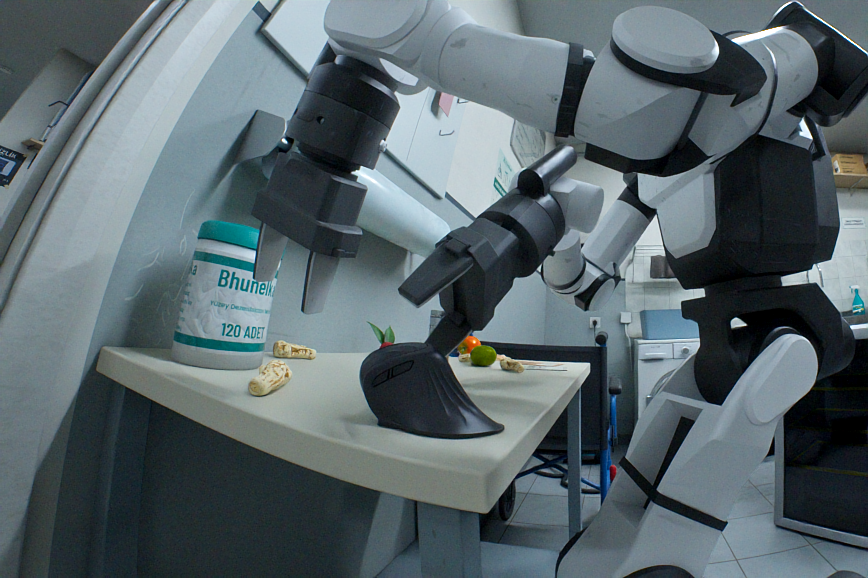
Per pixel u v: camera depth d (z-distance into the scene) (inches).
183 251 9.74
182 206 9.75
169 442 7.34
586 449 35.42
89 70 44.45
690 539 10.76
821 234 18.12
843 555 28.46
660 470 14.75
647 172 11.82
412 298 8.12
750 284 16.75
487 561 22.15
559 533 40.64
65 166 4.81
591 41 77.83
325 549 13.83
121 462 4.81
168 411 7.71
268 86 14.57
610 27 73.72
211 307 8.46
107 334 5.94
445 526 5.74
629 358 97.04
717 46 8.70
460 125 43.40
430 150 35.75
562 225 15.38
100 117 5.84
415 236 26.44
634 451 14.75
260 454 11.92
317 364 14.41
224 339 8.59
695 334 82.52
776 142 16.82
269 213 7.98
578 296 23.52
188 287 8.20
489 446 7.62
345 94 8.33
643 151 10.59
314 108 7.91
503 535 38.37
